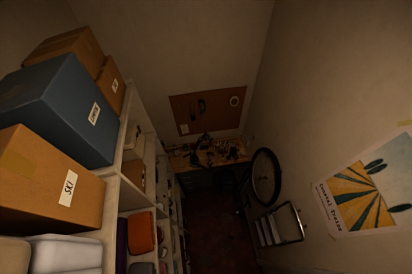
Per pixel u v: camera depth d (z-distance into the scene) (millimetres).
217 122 1755
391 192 461
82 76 413
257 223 1893
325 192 787
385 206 488
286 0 699
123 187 647
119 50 931
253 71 1230
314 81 691
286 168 1144
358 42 446
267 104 1214
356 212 614
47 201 291
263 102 1273
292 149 1018
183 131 1811
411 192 402
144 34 874
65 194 341
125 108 697
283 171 1196
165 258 1140
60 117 329
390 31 350
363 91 481
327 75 610
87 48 475
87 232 462
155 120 1600
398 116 397
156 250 837
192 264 2354
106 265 421
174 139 1945
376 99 446
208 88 1343
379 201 508
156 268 800
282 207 1316
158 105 1430
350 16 440
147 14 780
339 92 577
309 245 1000
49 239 268
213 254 2392
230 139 2096
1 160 211
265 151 1317
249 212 2382
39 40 496
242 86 1346
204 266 2331
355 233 632
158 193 1352
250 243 2420
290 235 1245
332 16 501
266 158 1461
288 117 980
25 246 226
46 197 290
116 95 652
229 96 1435
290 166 1085
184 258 1730
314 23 589
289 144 1041
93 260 372
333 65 567
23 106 279
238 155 1897
